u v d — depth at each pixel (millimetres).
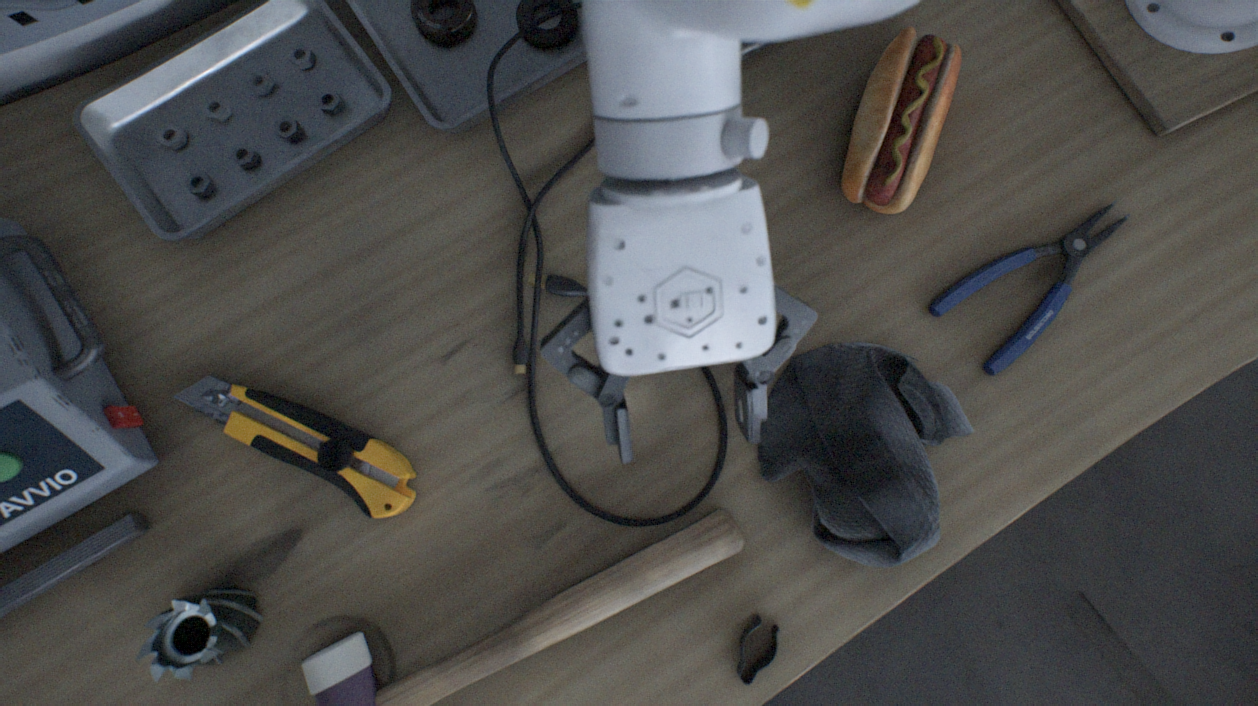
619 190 373
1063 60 626
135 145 606
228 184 599
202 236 591
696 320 393
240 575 536
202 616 491
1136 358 572
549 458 548
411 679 498
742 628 528
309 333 574
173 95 612
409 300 580
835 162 606
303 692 519
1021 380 568
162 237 559
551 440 556
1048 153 608
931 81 573
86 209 595
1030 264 588
